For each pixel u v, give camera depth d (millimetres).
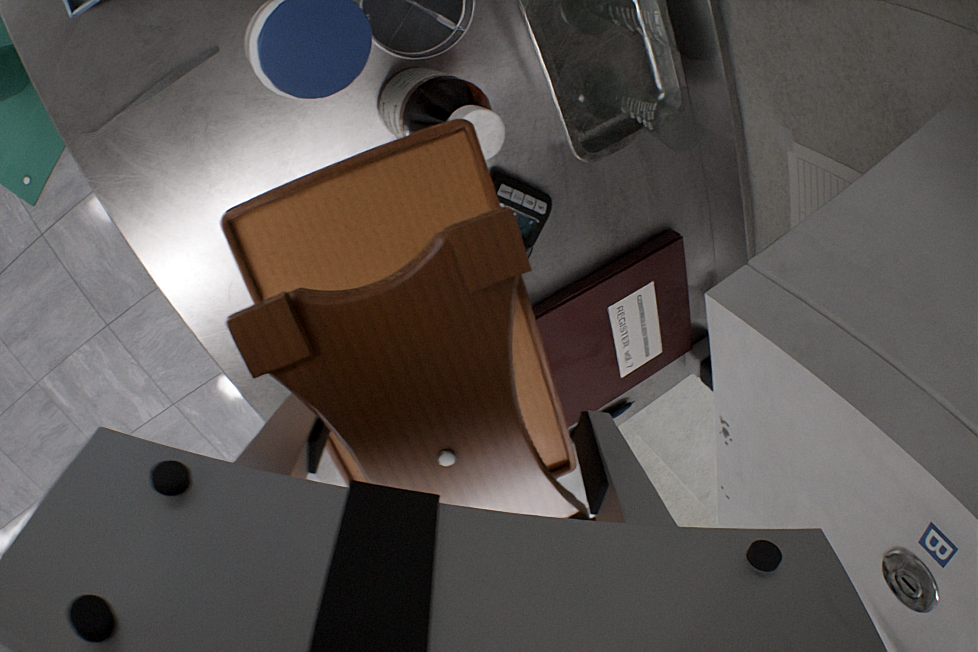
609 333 617
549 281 572
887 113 330
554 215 536
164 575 56
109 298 1236
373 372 121
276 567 63
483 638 59
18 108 894
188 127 366
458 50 422
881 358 164
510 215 111
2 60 684
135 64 323
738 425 247
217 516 68
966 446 126
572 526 80
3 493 1296
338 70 295
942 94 267
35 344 1181
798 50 381
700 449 1825
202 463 76
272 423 125
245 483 75
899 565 155
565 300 573
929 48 255
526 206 496
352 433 124
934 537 132
